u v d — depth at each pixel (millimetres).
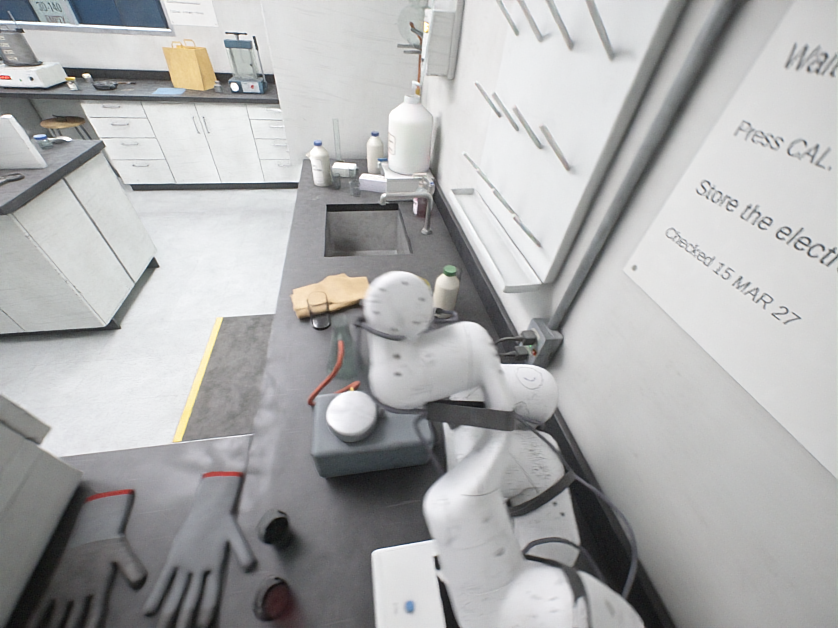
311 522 650
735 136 381
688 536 478
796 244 335
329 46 1678
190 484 688
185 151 3282
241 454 737
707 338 428
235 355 2038
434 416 348
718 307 412
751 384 383
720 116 395
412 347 346
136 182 3412
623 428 584
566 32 583
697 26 418
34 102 3304
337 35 1653
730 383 409
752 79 362
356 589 581
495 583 308
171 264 2660
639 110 508
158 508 654
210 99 2989
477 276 1174
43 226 1660
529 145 764
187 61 3025
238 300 2398
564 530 437
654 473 527
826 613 336
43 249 1652
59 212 1758
